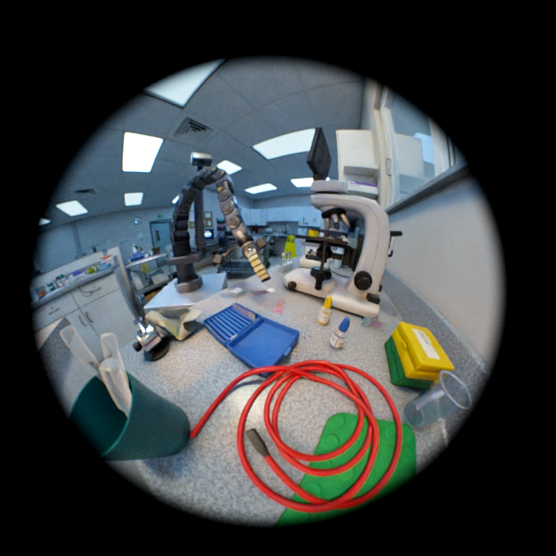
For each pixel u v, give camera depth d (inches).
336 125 19.78
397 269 13.11
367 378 4.78
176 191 91.16
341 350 7.24
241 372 6.06
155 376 4.46
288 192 140.85
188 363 6.00
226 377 5.64
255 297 14.17
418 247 7.67
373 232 8.50
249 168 75.24
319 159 7.57
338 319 10.45
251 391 5.02
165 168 44.51
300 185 111.91
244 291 15.49
